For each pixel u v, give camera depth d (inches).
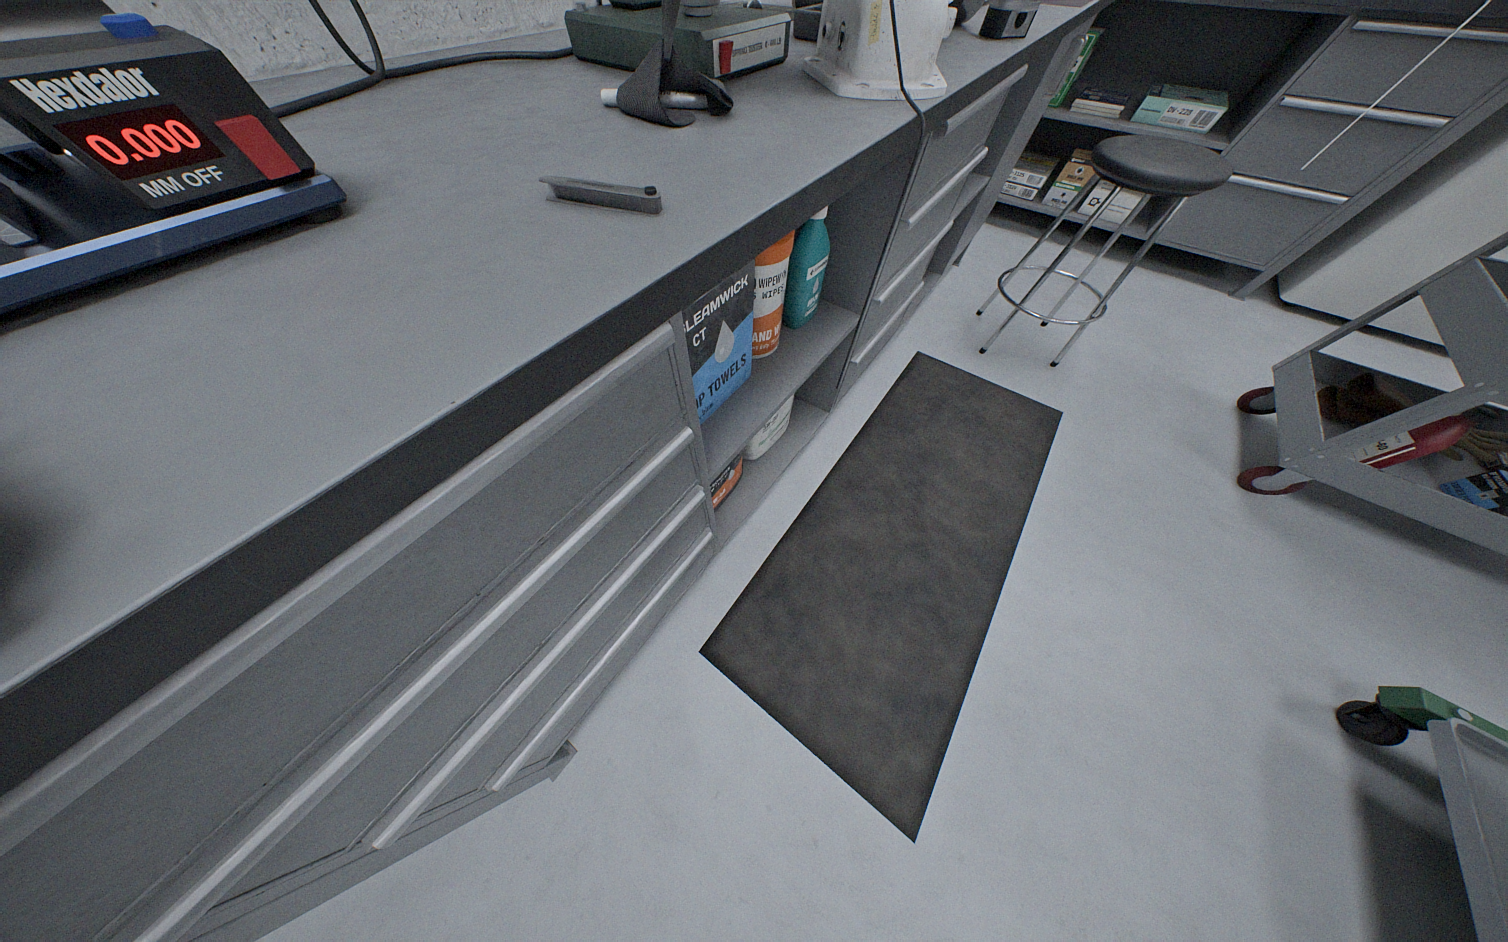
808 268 26.48
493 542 10.70
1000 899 26.63
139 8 14.80
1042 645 35.87
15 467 5.48
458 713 13.95
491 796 21.22
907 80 16.42
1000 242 79.53
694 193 10.90
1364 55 47.52
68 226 7.64
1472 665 35.18
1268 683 34.23
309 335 7.20
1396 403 40.53
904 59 15.86
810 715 32.24
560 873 27.19
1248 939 25.67
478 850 27.82
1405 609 37.98
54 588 4.52
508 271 8.51
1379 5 44.43
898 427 50.28
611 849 27.90
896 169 23.50
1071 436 50.21
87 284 7.53
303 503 5.25
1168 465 47.68
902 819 28.75
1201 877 27.31
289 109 14.56
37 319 7.41
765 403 26.61
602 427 11.92
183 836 7.90
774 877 27.15
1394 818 29.17
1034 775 30.47
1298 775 30.59
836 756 30.78
